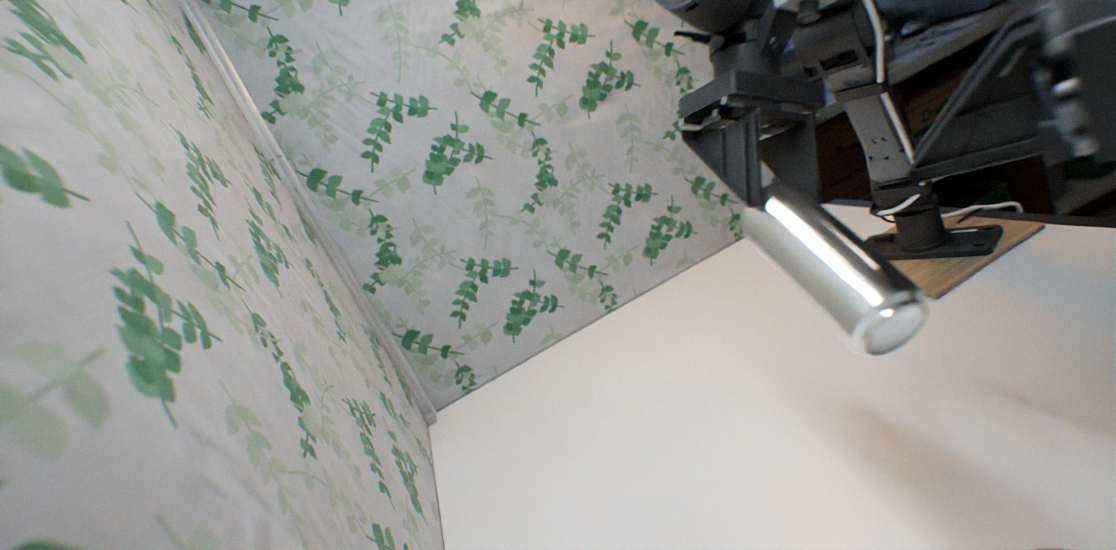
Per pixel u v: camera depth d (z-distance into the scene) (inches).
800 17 17.23
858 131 29.93
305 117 37.24
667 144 44.99
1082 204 85.02
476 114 40.35
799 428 25.24
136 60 21.37
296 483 16.12
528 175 42.09
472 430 37.82
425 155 39.76
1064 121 11.65
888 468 21.29
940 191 92.47
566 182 43.02
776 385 28.63
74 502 8.81
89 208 13.11
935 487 19.70
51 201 12.02
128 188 15.41
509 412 37.86
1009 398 21.76
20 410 8.85
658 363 35.36
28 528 8.18
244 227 23.87
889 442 22.38
